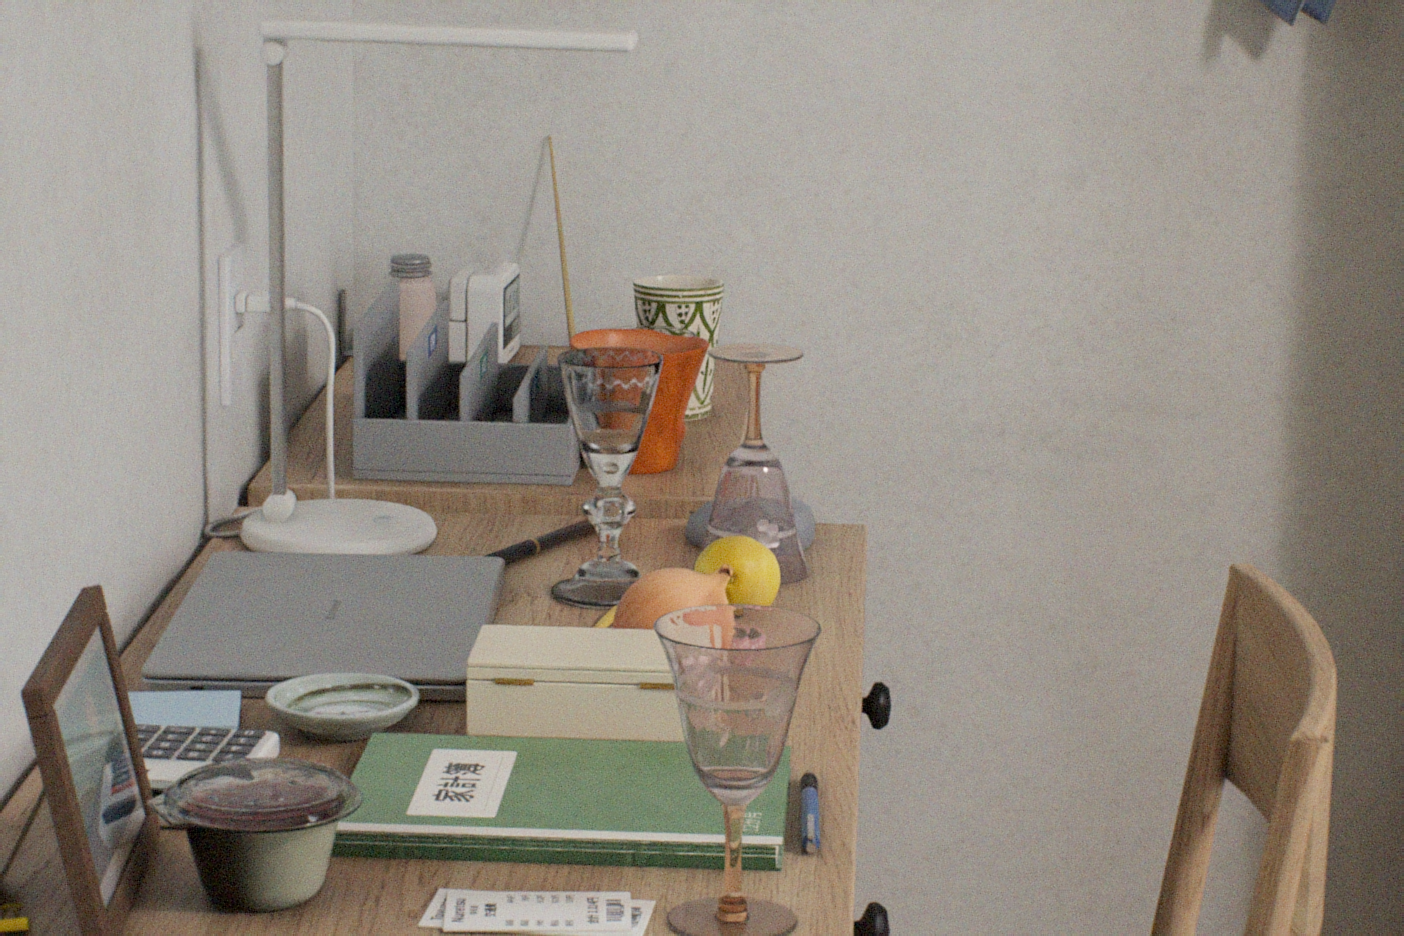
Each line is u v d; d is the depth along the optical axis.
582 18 3.385
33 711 1.789
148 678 2.280
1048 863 3.552
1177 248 3.404
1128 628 3.492
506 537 2.701
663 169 3.414
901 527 3.482
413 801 2.032
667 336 2.970
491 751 2.126
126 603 2.440
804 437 3.466
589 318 3.451
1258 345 3.421
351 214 3.426
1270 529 3.462
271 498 2.665
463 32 2.570
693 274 3.436
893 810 3.548
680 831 1.988
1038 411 3.448
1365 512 3.453
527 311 3.453
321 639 2.352
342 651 2.325
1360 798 3.519
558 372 3.098
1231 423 3.440
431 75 3.406
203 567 2.532
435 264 3.447
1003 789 3.537
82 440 2.290
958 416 3.453
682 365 2.891
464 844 1.981
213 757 2.104
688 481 2.894
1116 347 3.429
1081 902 3.559
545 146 3.415
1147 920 3.560
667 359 2.880
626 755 2.123
